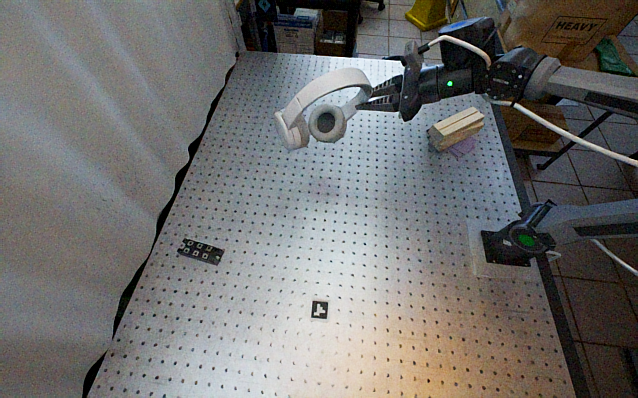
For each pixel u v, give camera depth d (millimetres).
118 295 568
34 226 392
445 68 451
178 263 611
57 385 449
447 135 716
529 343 532
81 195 446
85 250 475
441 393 491
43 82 385
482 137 804
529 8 1142
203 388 494
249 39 1460
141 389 494
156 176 633
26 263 390
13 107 352
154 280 592
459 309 563
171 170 711
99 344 504
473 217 671
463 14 2068
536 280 584
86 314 486
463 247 631
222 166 749
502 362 516
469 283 590
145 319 553
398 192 707
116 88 514
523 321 552
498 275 589
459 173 738
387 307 565
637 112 305
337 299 573
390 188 713
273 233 648
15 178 354
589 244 1490
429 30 2566
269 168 745
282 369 509
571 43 1186
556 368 511
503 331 543
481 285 588
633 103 303
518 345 530
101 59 473
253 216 671
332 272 602
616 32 1360
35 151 373
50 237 415
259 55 1008
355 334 539
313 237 643
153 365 512
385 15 2703
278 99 886
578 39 1169
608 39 1316
